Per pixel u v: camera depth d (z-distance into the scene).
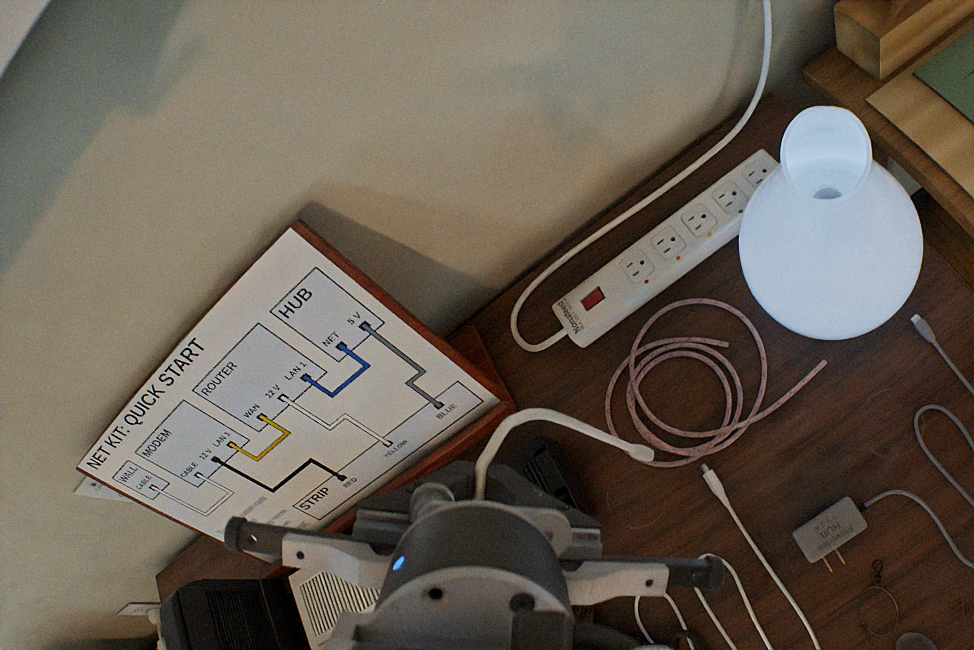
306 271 0.516
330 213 0.532
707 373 0.571
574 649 0.110
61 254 0.420
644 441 0.583
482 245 0.663
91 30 0.305
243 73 0.387
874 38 0.504
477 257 0.675
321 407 0.616
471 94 0.494
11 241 0.385
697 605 0.512
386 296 0.552
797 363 0.530
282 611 0.724
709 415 0.559
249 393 0.584
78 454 0.620
